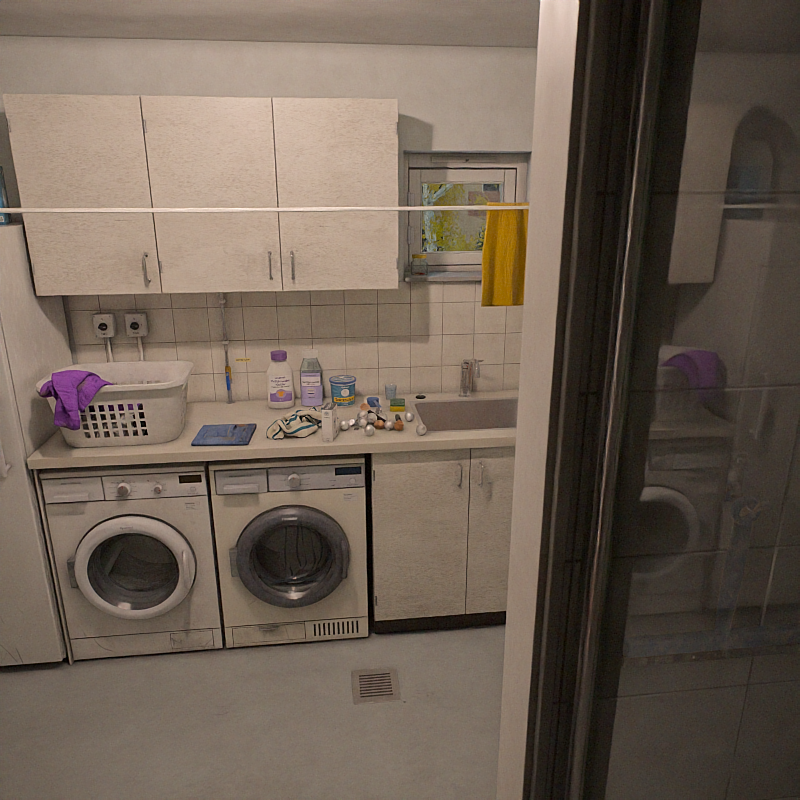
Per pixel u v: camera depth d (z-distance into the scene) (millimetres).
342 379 2904
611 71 599
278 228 2496
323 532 2576
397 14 2195
